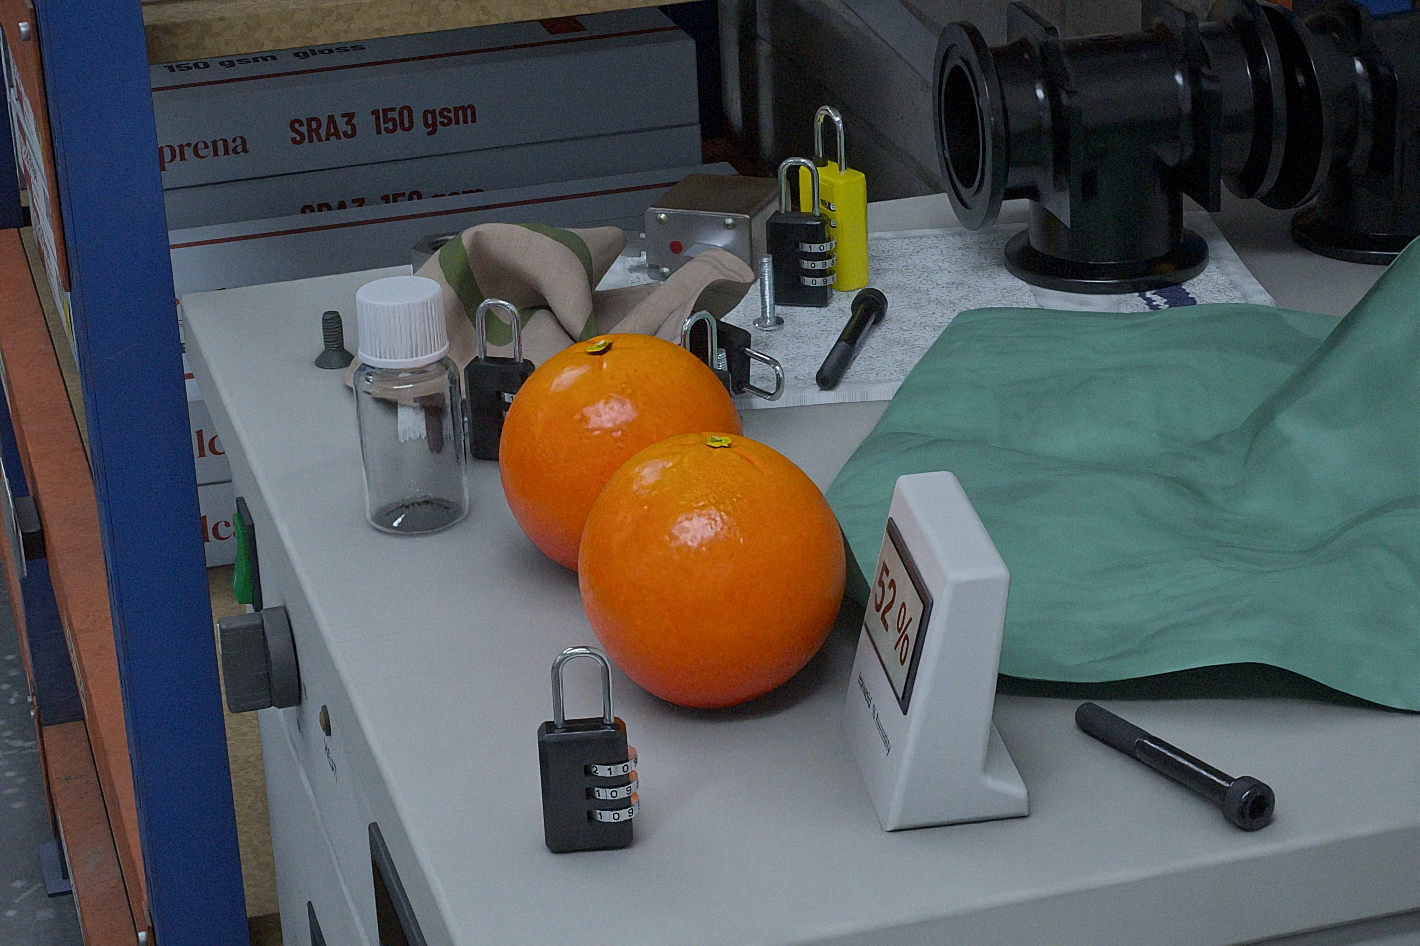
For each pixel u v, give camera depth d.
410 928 0.976
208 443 1.871
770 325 1.227
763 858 0.864
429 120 2.224
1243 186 1.269
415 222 2.141
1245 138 1.247
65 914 2.698
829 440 1.135
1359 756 0.901
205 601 1.404
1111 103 1.231
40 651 2.665
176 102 2.171
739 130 2.738
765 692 0.938
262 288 1.315
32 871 2.768
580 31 2.291
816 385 1.174
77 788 2.582
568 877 0.859
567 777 0.861
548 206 2.160
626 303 1.262
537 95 2.239
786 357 1.202
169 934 1.457
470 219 2.142
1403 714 0.923
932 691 0.858
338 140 2.211
